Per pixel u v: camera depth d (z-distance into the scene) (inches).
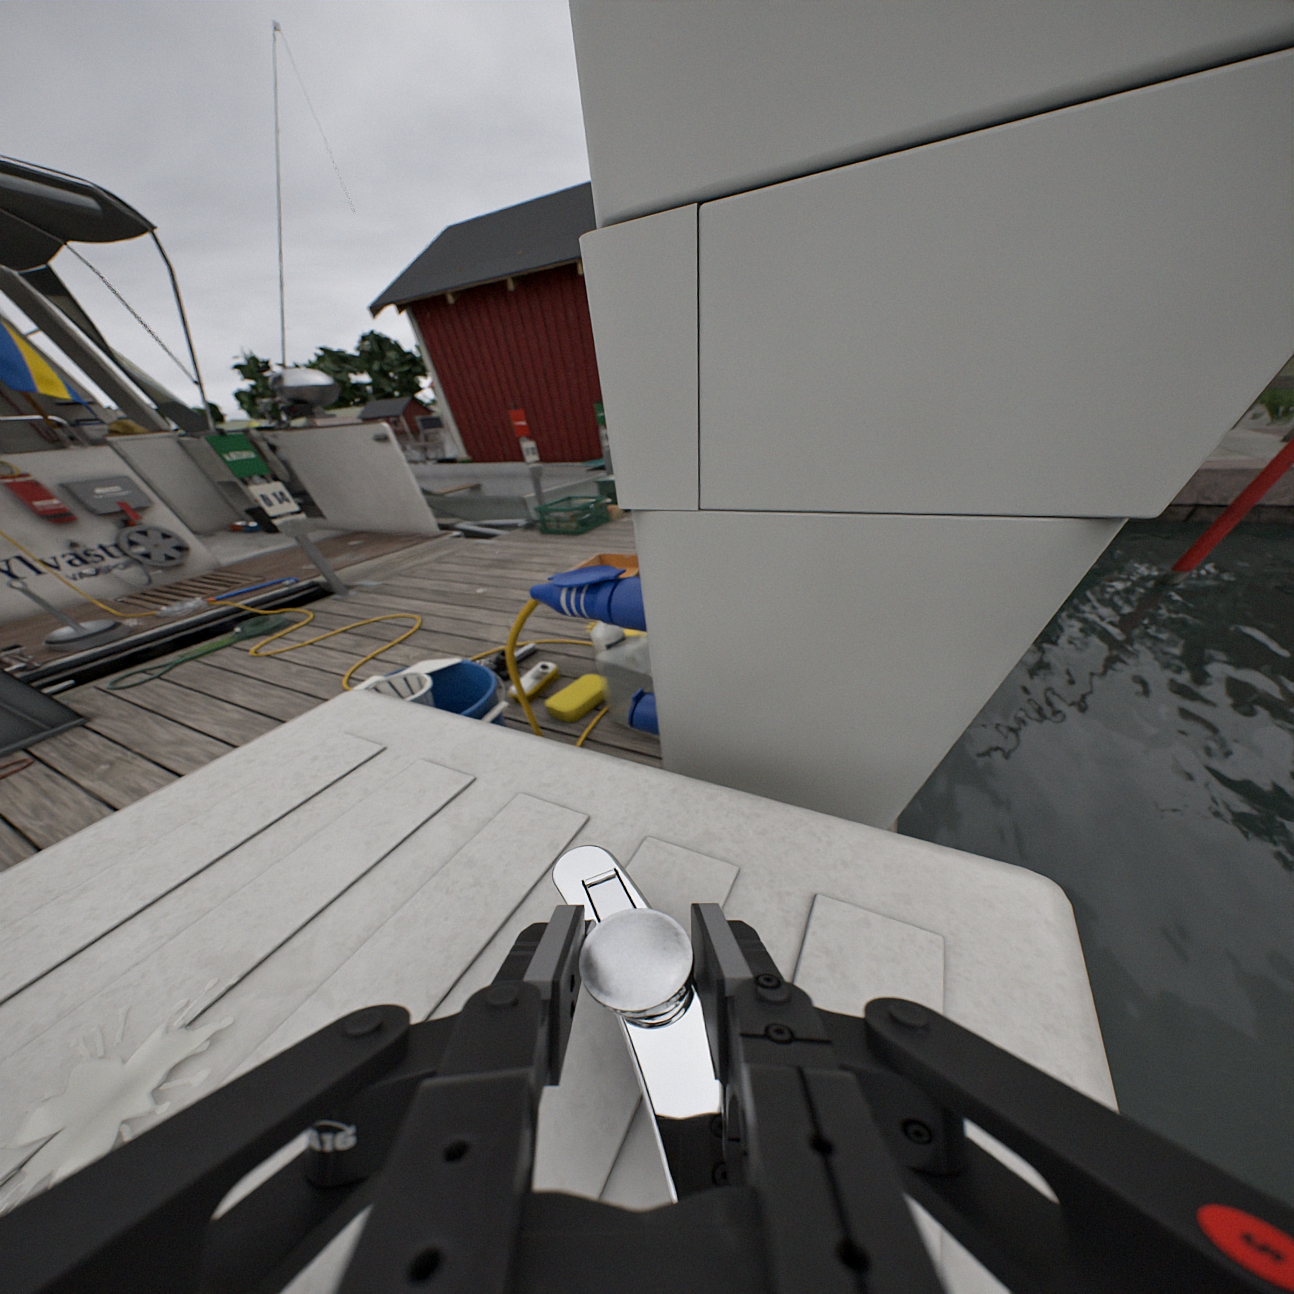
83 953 7.99
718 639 11.04
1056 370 5.45
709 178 5.42
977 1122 2.03
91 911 8.59
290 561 105.37
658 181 5.61
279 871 9.06
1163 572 99.47
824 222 5.31
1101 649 74.76
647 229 5.98
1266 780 49.72
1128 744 55.90
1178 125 4.04
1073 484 6.17
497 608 70.39
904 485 6.99
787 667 10.82
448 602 74.28
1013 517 6.76
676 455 8.08
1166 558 106.21
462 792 10.72
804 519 8.01
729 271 5.97
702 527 8.94
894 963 6.81
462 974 7.22
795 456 7.31
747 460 7.65
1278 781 49.49
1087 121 4.20
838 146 4.87
